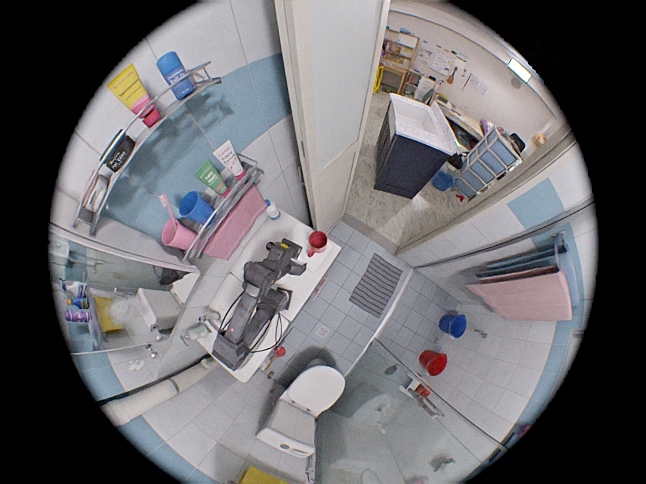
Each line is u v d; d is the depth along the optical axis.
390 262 1.580
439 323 1.375
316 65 0.224
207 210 0.349
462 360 0.926
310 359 1.338
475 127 1.768
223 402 0.646
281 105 0.409
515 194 0.308
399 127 0.979
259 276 0.341
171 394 0.365
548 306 0.246
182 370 0.620
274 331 0.661
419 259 1.328
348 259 1.593
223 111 0.269
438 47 0.984
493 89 0.957
